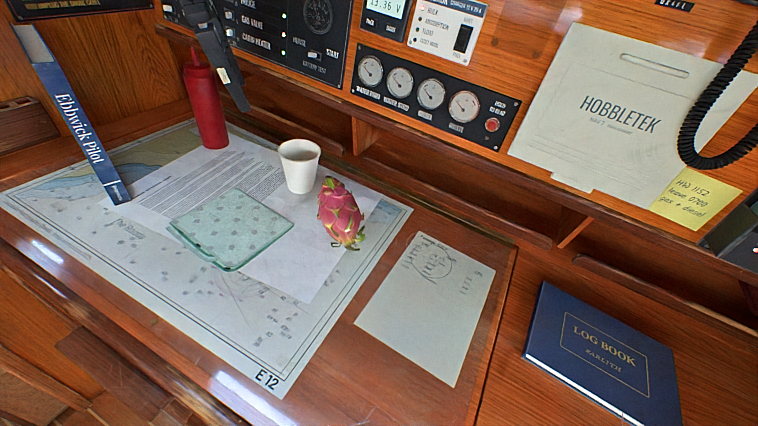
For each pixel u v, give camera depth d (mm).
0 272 649
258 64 642
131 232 510
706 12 350
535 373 459
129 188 573
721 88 339
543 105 433
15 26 451
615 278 616
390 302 501
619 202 476
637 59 358
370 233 601
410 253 582
